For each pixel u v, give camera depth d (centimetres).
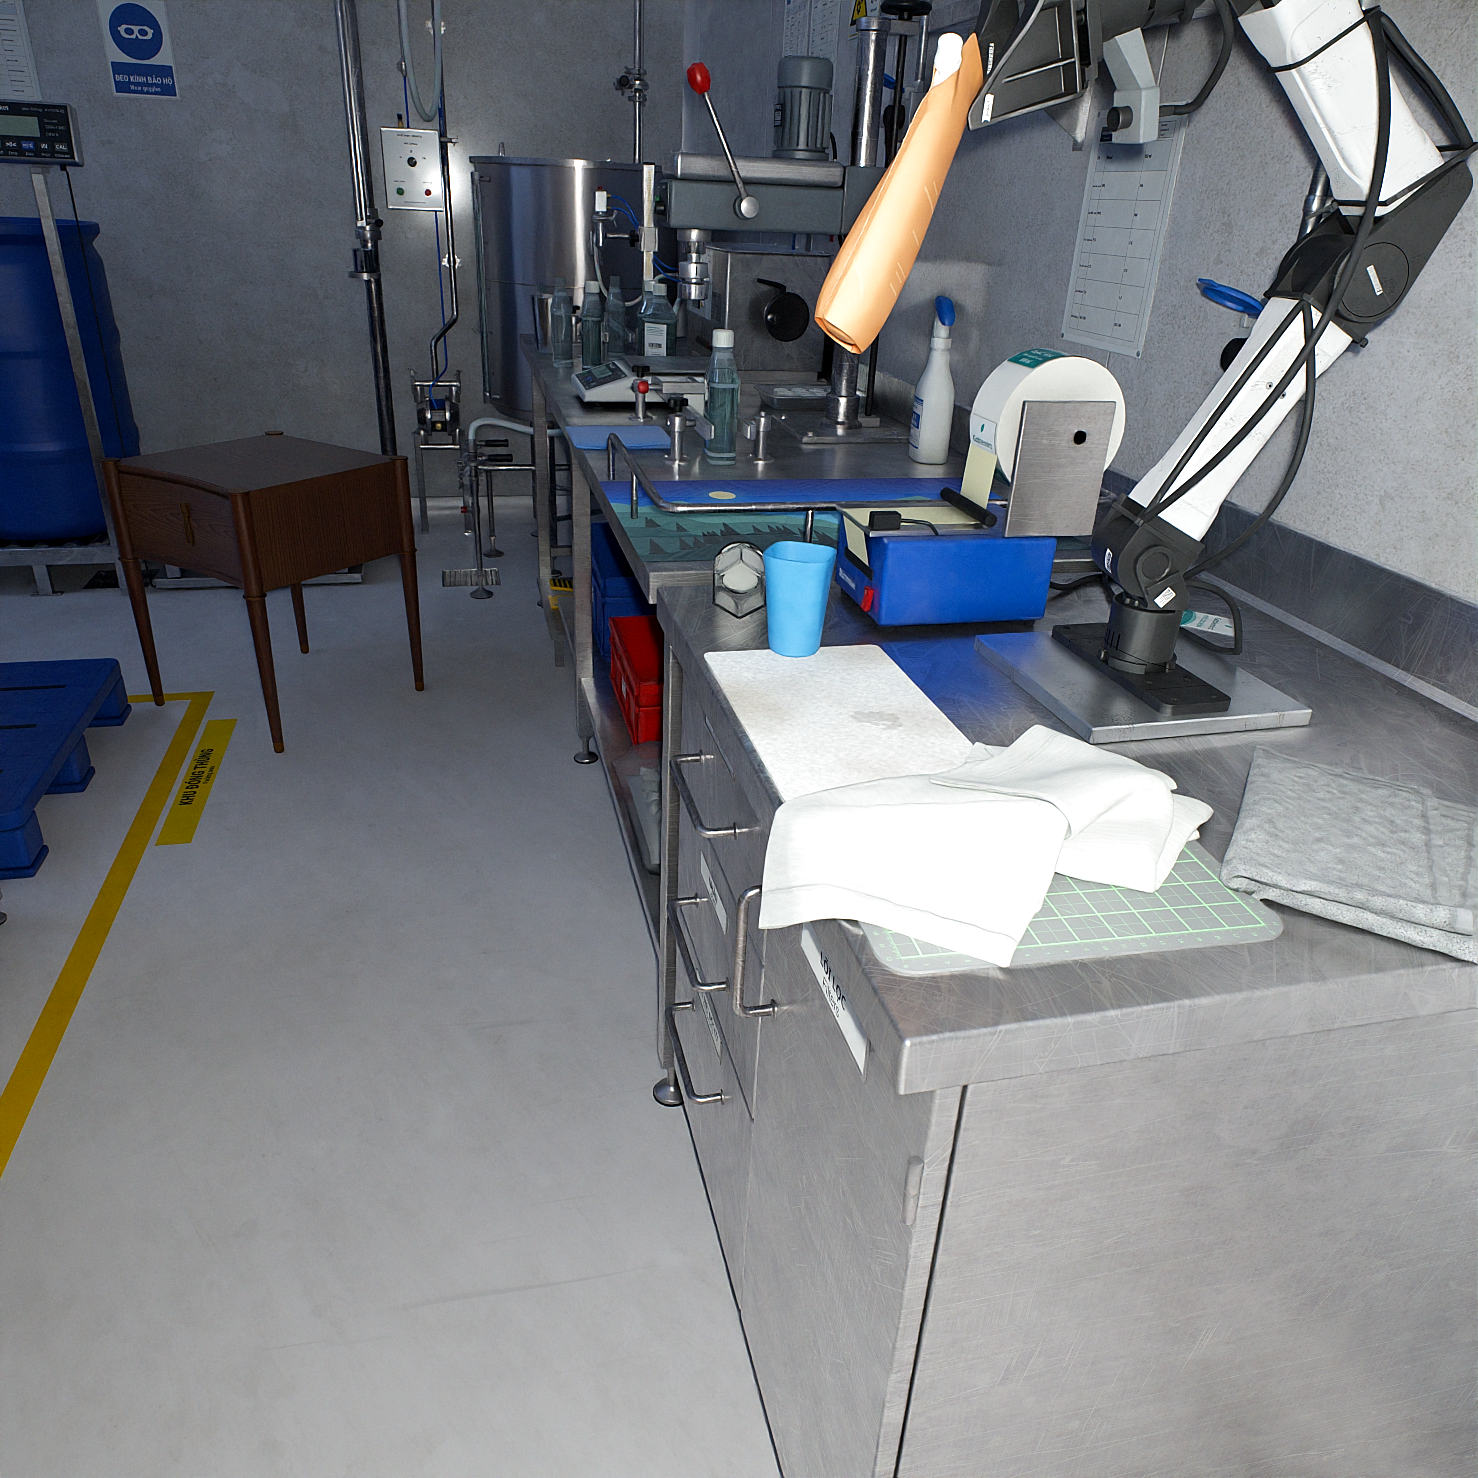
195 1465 119.5
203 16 367.8
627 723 232.3
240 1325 134.3
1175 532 94.9
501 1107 168.0
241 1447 121.4
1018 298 190.1
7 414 336.5
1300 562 119.8
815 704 96.8
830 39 269.6
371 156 396.6
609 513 160.4
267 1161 156.8
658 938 170.8
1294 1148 73.0
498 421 359.7
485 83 395.1
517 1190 154.2
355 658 323.2
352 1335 133.8
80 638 327.4
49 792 244.6
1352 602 113.2
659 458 185.9
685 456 185.5
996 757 85.4
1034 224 183.4
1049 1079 64.1
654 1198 154.0
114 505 263.5
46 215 311.3
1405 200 84.1
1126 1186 70.5
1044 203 179.9
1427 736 97.3
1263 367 90.0
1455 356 108.2
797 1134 92.7
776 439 205.3
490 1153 159.9
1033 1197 68.7
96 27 362.4
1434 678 104.1
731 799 108.5
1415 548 114.3
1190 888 72.9
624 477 172.3
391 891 217.9
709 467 181.4
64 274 319.1
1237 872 71.7
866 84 187.1
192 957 196.8
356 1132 162.3
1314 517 127.5
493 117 400.3
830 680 101.8
